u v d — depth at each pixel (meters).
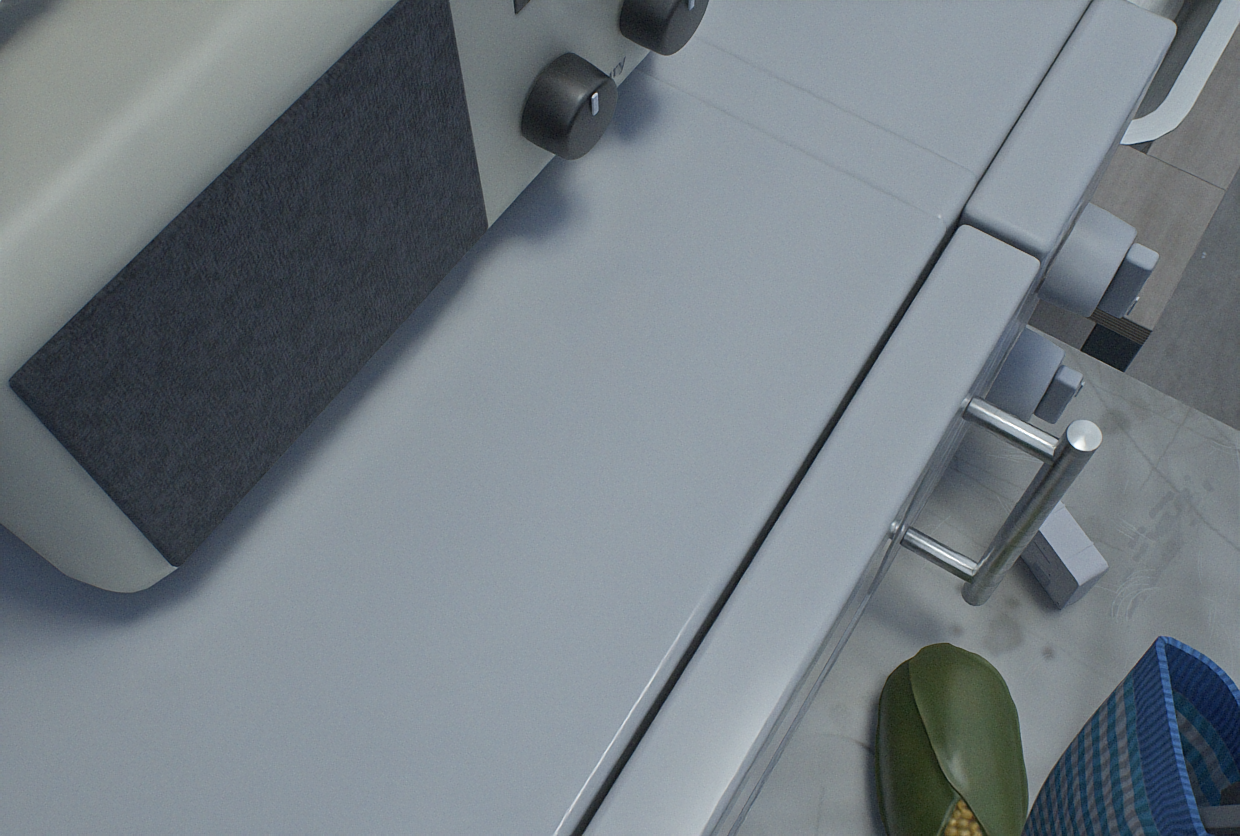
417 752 0.376
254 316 0.330
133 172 0.278
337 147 0.321
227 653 0.388
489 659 0.387
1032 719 0.649
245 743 0.377
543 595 0.395
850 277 0.440
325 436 0.417
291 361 0.357
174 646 0.389
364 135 0.327
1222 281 1.817
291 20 0.295
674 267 0.442
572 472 0.412
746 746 0.378
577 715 0.380
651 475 0.411
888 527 0.408
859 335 0.431
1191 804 0.325
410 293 0.393
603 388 0.424
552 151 0.398
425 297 0.403
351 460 0.413
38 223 0.270
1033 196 0.456
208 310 0.313
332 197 0.331
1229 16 0.956
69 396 0.287
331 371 0.379
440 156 0.364
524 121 0.394
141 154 0.279
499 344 0.430
